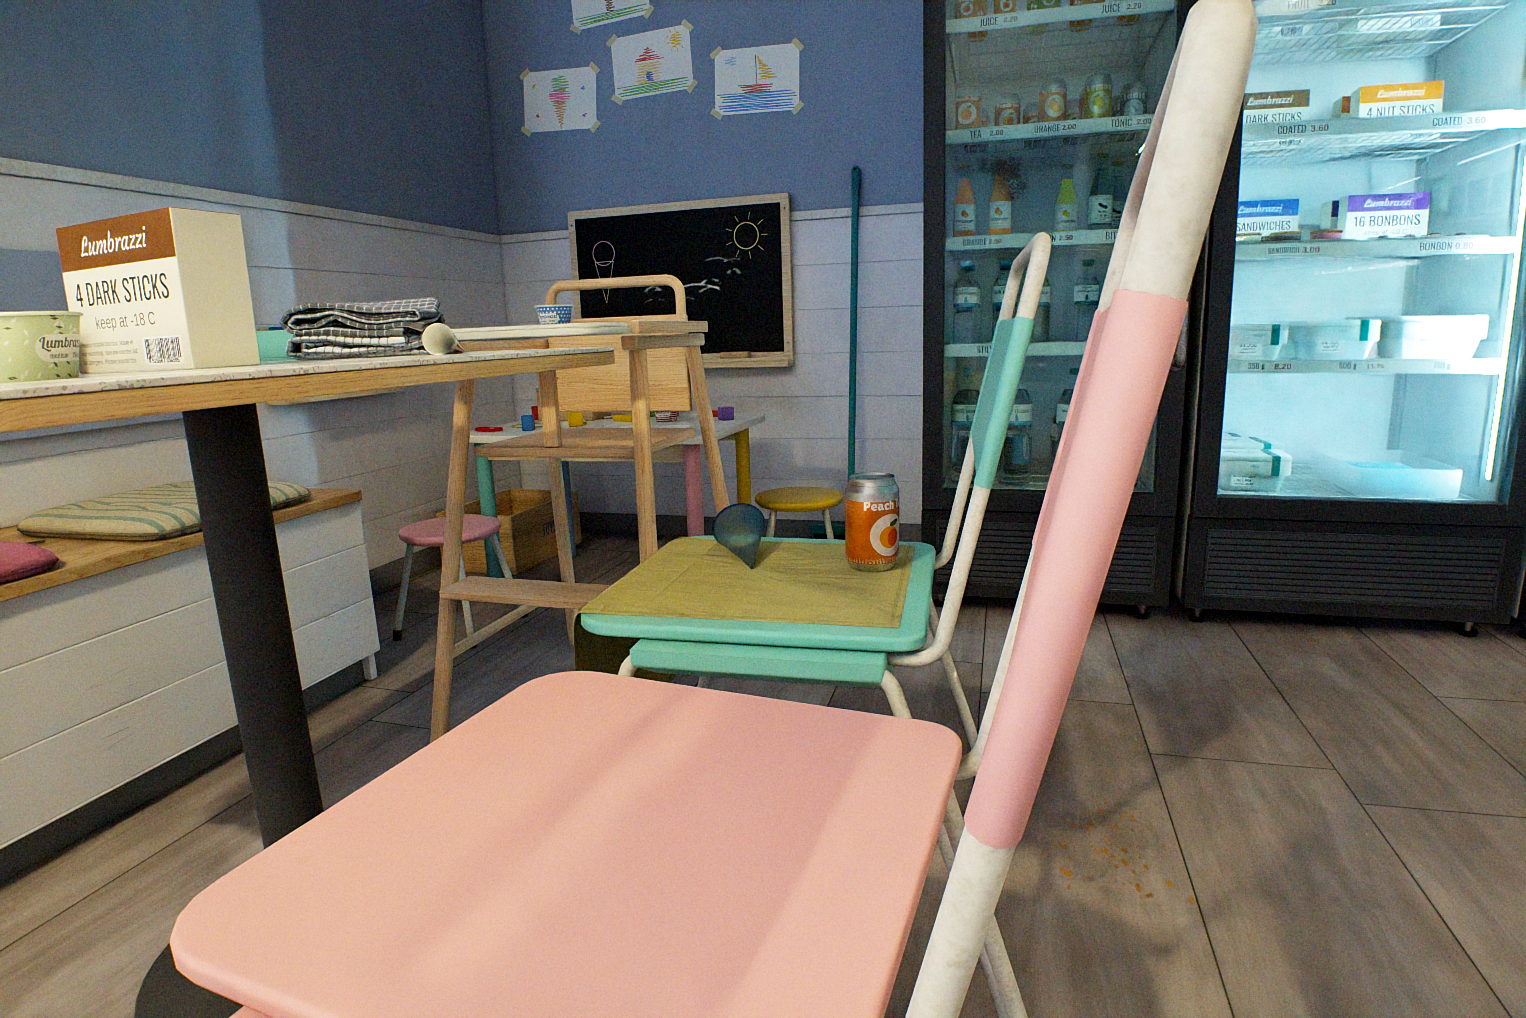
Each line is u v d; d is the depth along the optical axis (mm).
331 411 2315
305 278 2206
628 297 2942
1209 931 994
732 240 2790
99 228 738
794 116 2679
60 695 1186
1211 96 172
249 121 2015
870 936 391
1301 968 924
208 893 430
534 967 377
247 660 889
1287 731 1477
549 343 1746
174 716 1368
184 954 386
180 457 1832
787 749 574
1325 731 1469
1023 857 1159
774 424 2918
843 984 362
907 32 2525
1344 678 1683
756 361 2793
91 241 747
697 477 2170
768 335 2824
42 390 438
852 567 998
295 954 385
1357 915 1002
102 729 1248
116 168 1700
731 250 2798
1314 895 1044
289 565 1600
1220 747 1434
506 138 2988
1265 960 940
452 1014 349
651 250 2880
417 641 2093
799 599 893
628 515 3165
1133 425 192
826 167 2685
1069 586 204
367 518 2465
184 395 522
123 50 1695
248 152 2018
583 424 2472
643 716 631
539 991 362
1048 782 1351
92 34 1629
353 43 2334
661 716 630
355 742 1561
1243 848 1151
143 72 1742
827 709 633
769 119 2704
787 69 2652
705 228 2808
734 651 798
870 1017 344
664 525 3129
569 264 3015
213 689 1441
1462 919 979
